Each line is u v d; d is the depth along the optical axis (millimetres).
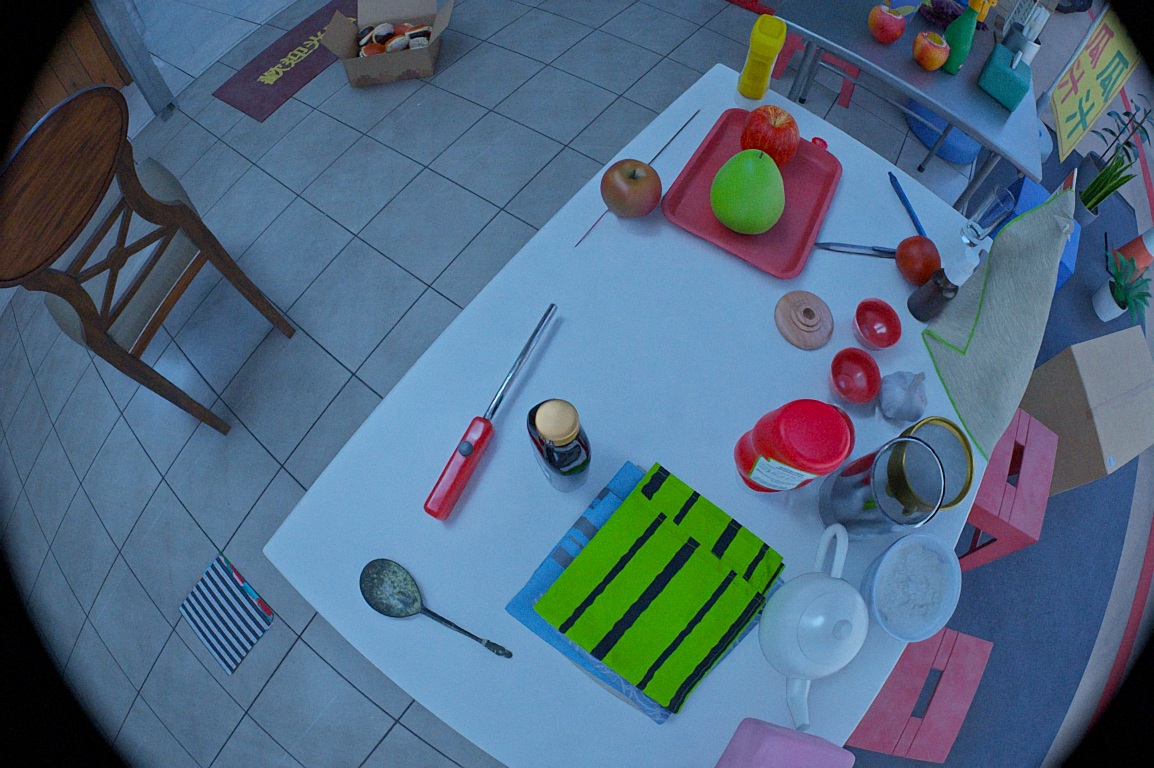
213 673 977
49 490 1095
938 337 592
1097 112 1132
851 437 517
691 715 436
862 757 965
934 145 1553
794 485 452
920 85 808
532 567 490
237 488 1179
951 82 829
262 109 1698
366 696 1012
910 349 593
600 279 610
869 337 592
